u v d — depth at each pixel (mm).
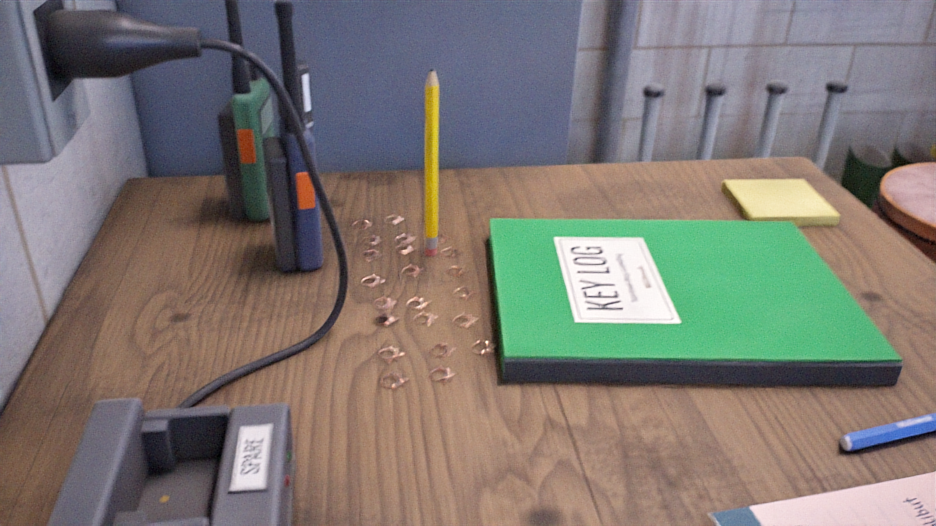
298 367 533
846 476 458
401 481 448
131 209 726
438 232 698
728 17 2149
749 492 446
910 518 429
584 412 500
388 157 895
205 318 581
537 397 511
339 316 585
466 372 531
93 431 392
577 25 844
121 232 689
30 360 538
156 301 599
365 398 507
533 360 518
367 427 485
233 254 660
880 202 1756
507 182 790
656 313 562
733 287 594
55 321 575
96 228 700
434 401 506
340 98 855
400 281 628
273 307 594
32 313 557
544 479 451
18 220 541
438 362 540
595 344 530
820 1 2155
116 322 575
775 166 833
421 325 577
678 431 487
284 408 423
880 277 646
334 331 569
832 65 2253
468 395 511
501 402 506
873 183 2137
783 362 522
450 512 430
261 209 700
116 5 789
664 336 539
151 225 700
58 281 608
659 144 2315
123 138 793
